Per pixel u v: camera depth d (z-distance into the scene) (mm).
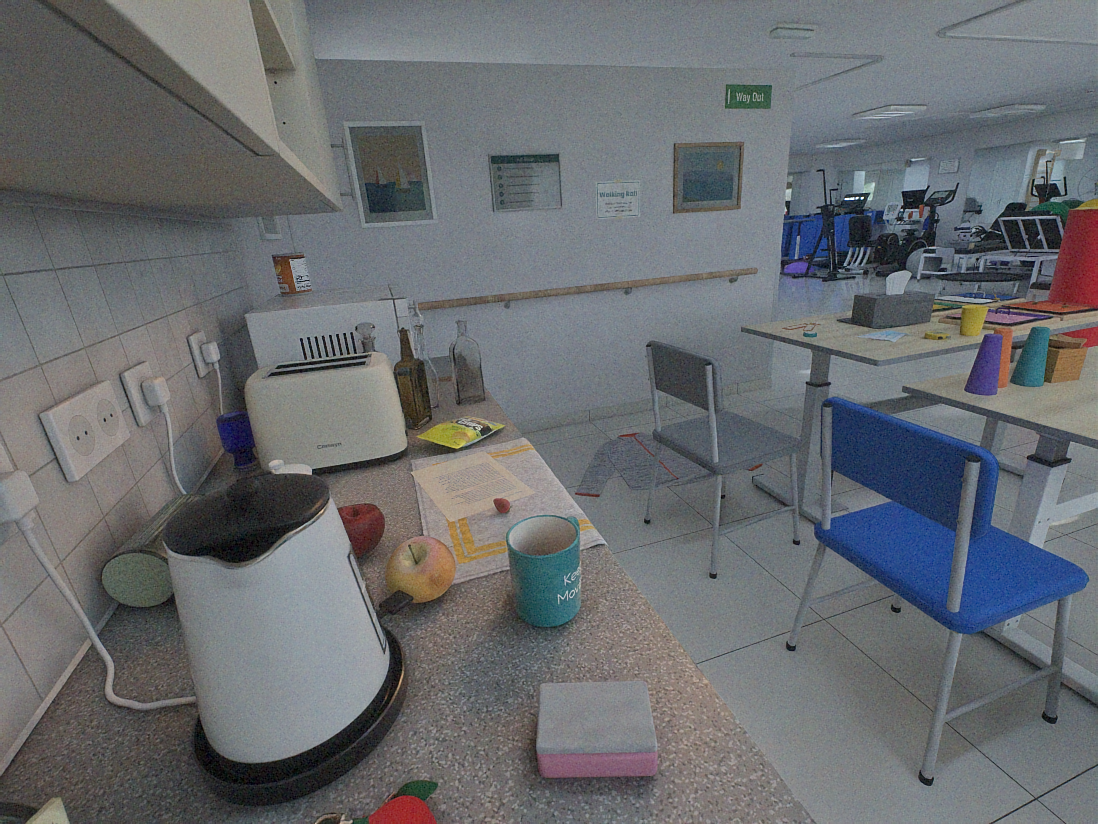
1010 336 1489
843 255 11502
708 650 1599
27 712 481
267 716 390
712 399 1713
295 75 917
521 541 594
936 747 1166
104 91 249
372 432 959
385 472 953
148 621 611
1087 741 1262
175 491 853
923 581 1174
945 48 4398
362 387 931
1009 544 1278
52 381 596
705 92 3075
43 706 498
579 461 2923
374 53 3580
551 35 3468
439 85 2628
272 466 791
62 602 550
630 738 397
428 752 434
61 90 244
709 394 1707
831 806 1162
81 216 716
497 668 512
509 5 2954
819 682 1467
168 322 941
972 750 1259
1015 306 2173
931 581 1172
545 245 3051
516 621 572
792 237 13200
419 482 900
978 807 1141
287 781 396
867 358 1711
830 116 7375
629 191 3112
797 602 1769
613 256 3207
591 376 3416
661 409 3627
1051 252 7233
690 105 3071
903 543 1310
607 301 3287
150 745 457
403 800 379
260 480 444
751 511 2323
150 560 614
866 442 1189
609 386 3482
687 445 1951
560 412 3424
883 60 4639
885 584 1224
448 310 2987
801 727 1343
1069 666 1412
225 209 1097
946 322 2083
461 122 2711
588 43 3673
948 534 1334
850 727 1335
